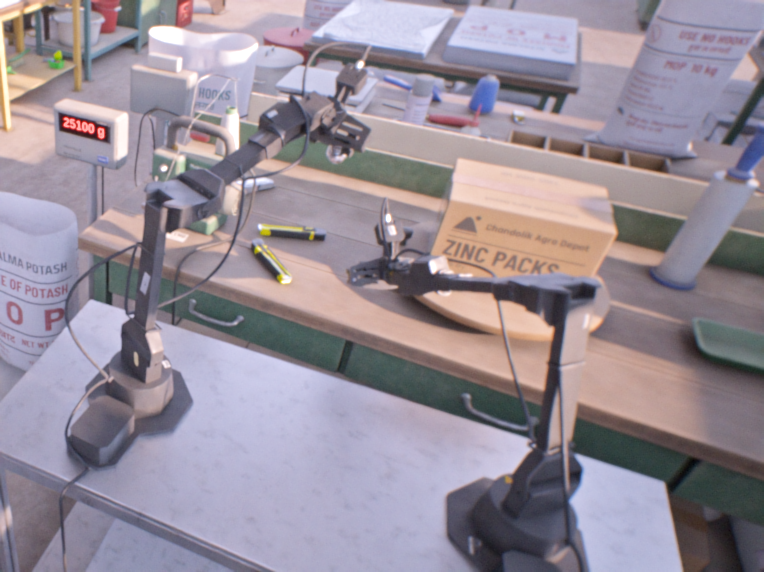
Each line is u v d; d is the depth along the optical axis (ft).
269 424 4.116
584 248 4.248
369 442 4.009
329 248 5.433
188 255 5.224
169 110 8.338
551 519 3.280
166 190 3.520
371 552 3.420
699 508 5.230
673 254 4.973
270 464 3.868
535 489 3.192
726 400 4.086
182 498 3.672
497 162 6.464
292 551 3.420
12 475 7.003
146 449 3.947
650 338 4.556
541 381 4.204
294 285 5.011
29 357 7.403
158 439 4.010
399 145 6.854
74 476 3.783
